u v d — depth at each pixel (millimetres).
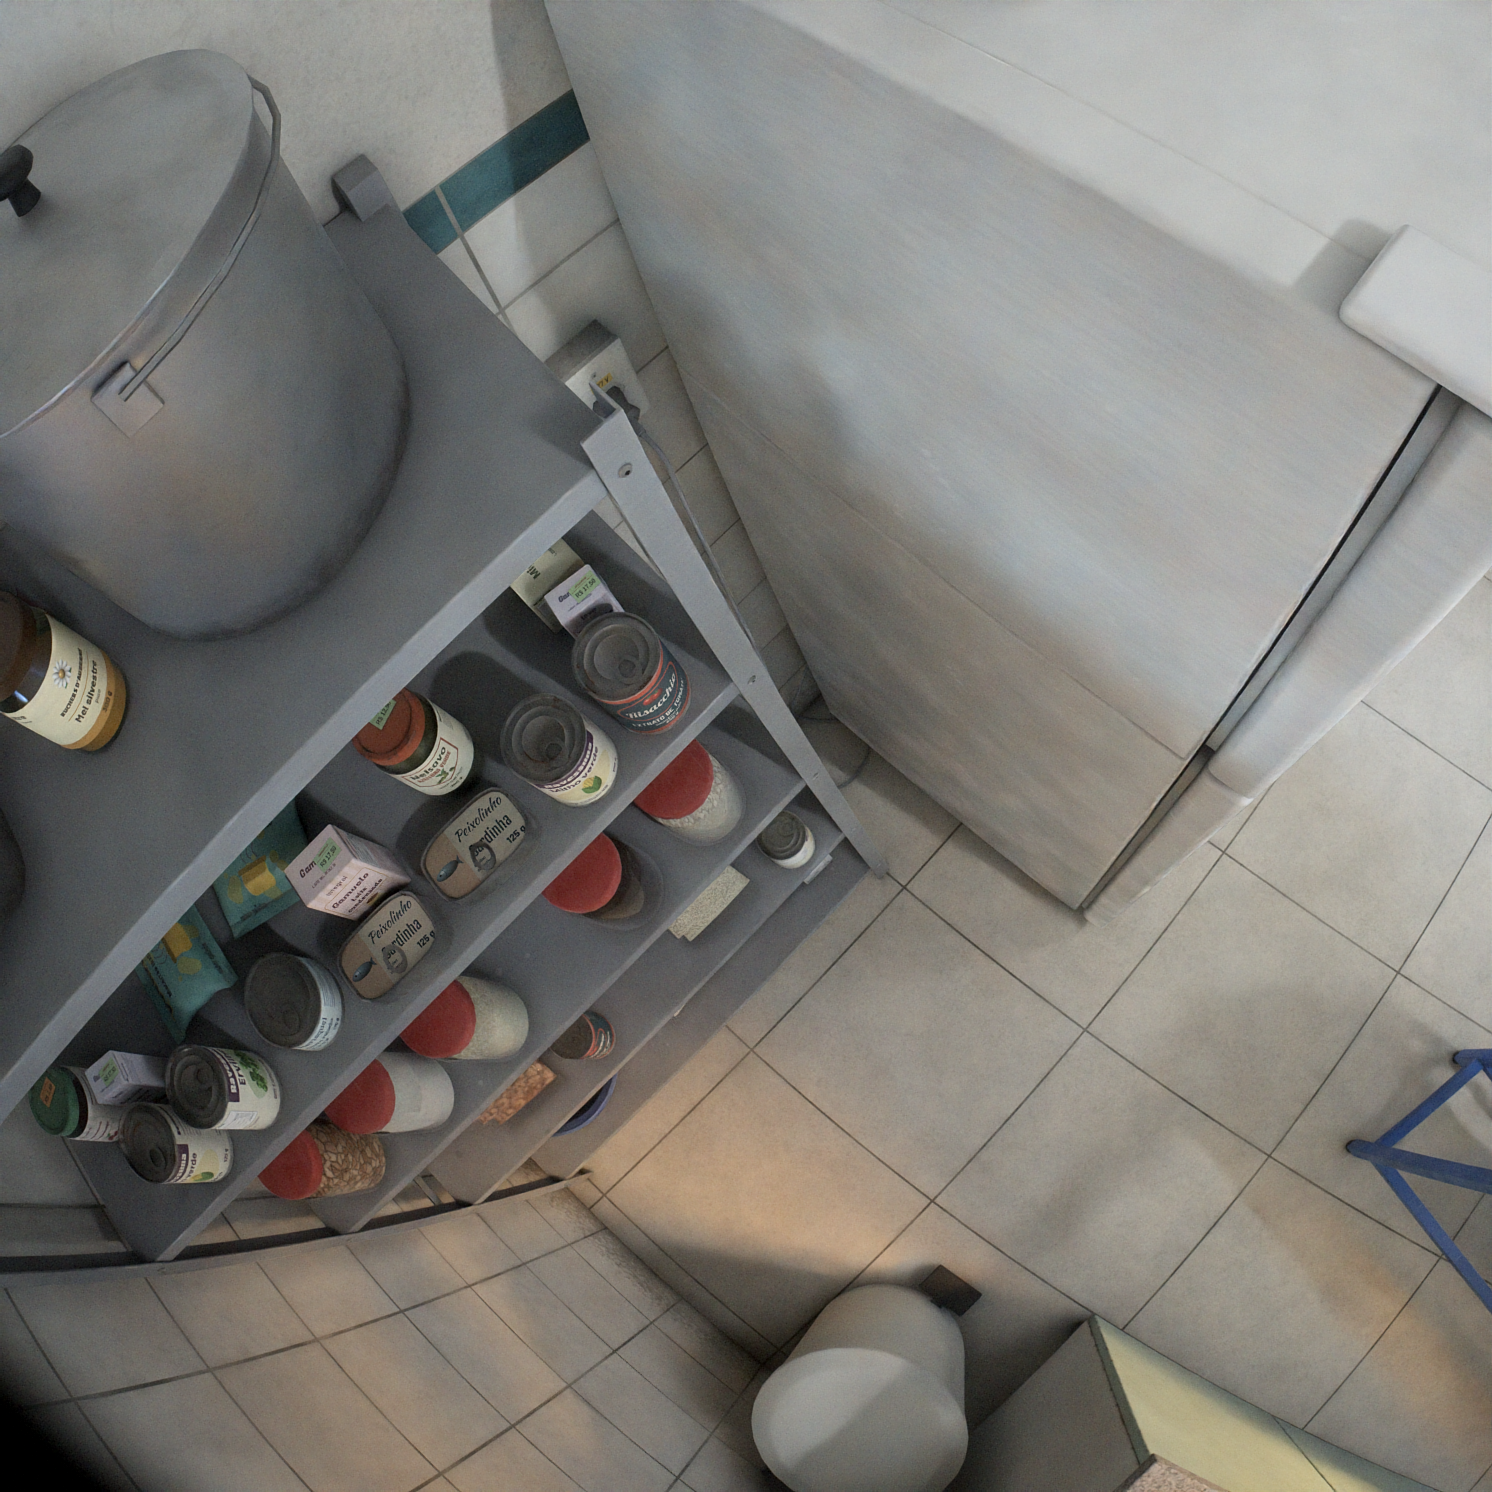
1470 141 434
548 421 553
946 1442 912
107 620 461
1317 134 431
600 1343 1009
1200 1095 1617
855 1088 1620
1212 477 496
